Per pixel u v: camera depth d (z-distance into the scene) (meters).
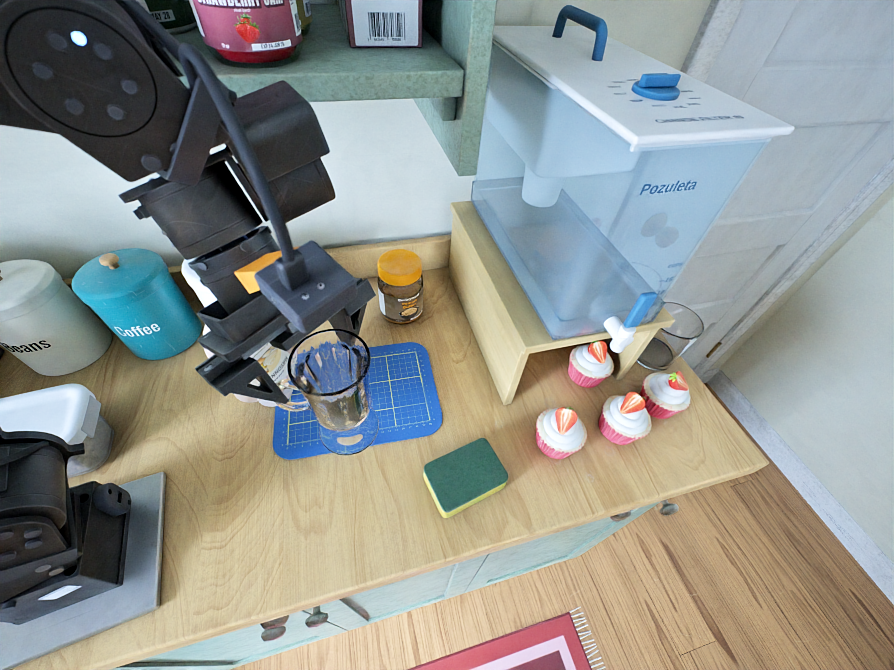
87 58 0.163
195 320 0.633
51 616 0.387
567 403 0.597
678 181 0.329
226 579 0.424
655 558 1.285
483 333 0.624
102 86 0.171
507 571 1.046
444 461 0.492
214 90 0.145
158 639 0.388
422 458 0.526
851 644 1.160
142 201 0.231
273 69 0.291
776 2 0.610
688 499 1.420
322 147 0.246
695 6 0.581
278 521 0.465
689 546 1.315
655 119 0.309
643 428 0.524
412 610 1.157
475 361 0.641
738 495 1.440
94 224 0.586
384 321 0.689
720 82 0.687
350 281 0.192
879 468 1.222
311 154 0.245
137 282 0.519
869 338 1.193
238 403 0.566
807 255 1.187
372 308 0.708
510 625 1.146
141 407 0.554
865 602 1.234
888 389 1.169
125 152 0.190
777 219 1.029
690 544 1.319
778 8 0.617
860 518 1.295
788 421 1.469
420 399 0.584
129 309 0.527
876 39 0.717
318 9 0.437
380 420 0.558
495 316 0.556
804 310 1.353
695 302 1.261
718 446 0.563
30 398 0.462
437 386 0.604
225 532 0.454
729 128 0.305
